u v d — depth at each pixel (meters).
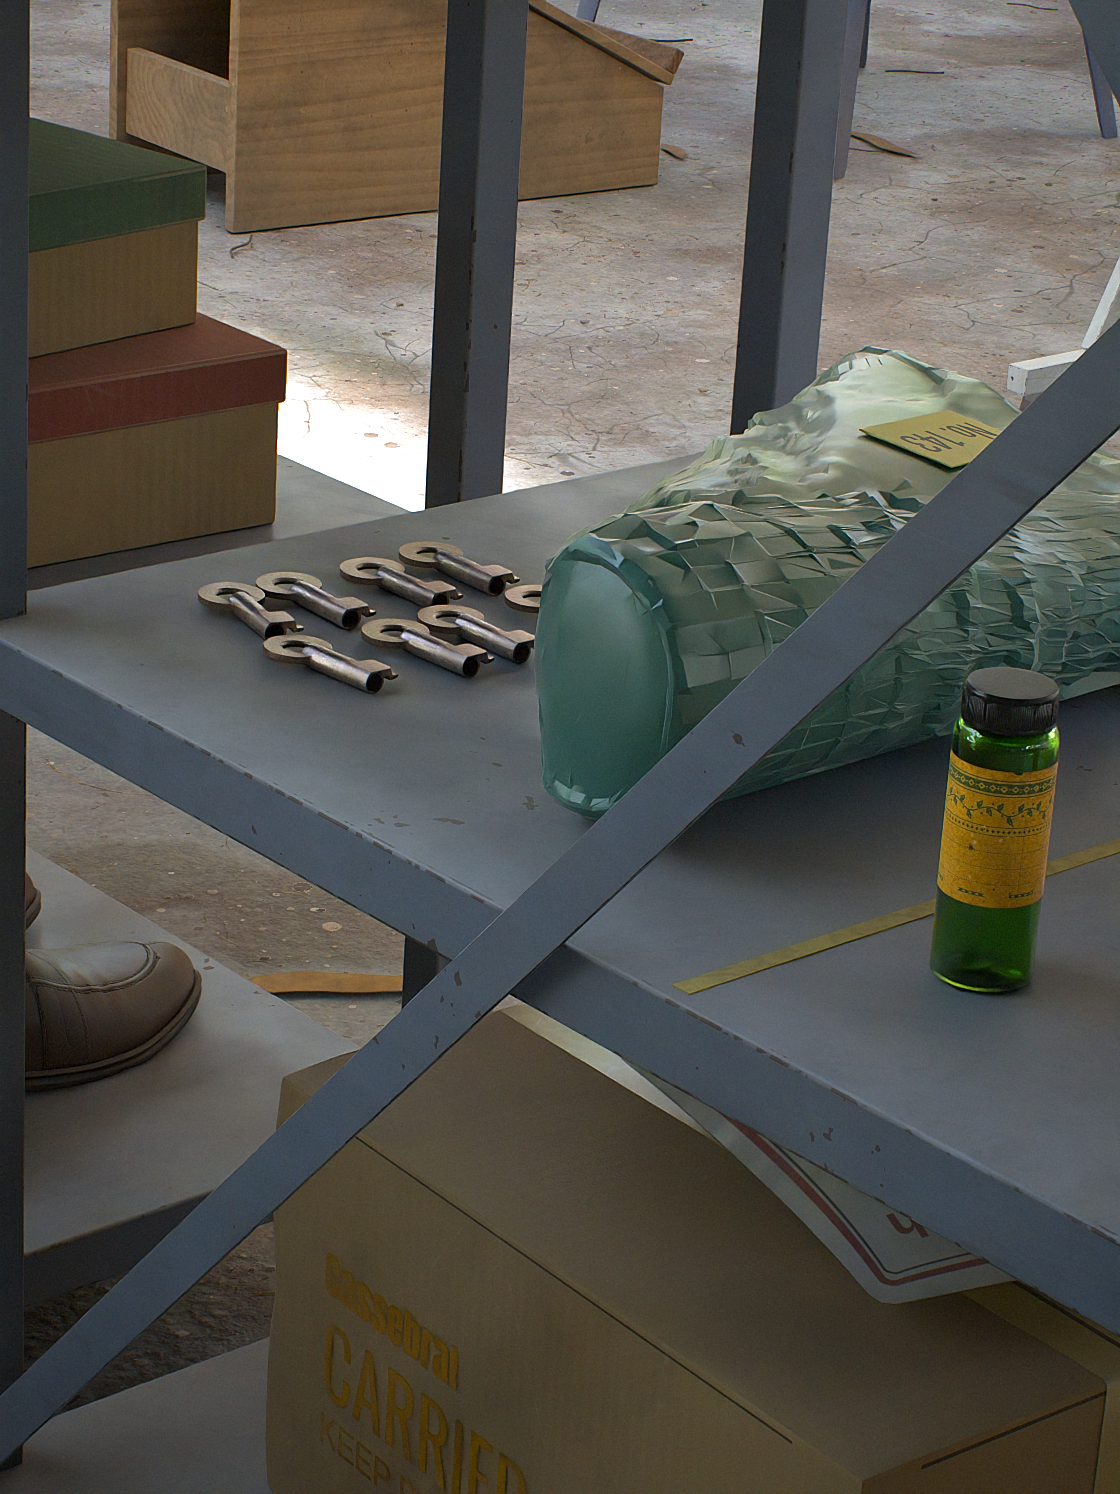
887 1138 1.102
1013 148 4.840
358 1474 1.529
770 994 1.173
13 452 1.431
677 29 5.483
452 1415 1.463
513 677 1.425
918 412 1.469
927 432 1.435
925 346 3.901
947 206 4.509
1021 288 4.154
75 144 1.829
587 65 4.396
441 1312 1.455
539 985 1.216
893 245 4.308
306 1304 1.538
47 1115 1.902
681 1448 1.343
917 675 1.310
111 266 1.779
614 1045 1.192
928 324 3.986
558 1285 1.387
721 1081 1.155
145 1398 1.657
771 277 1.686
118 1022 1.949
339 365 3.709
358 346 3.778
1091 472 1.454
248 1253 2.046
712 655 1.241
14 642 1.430
